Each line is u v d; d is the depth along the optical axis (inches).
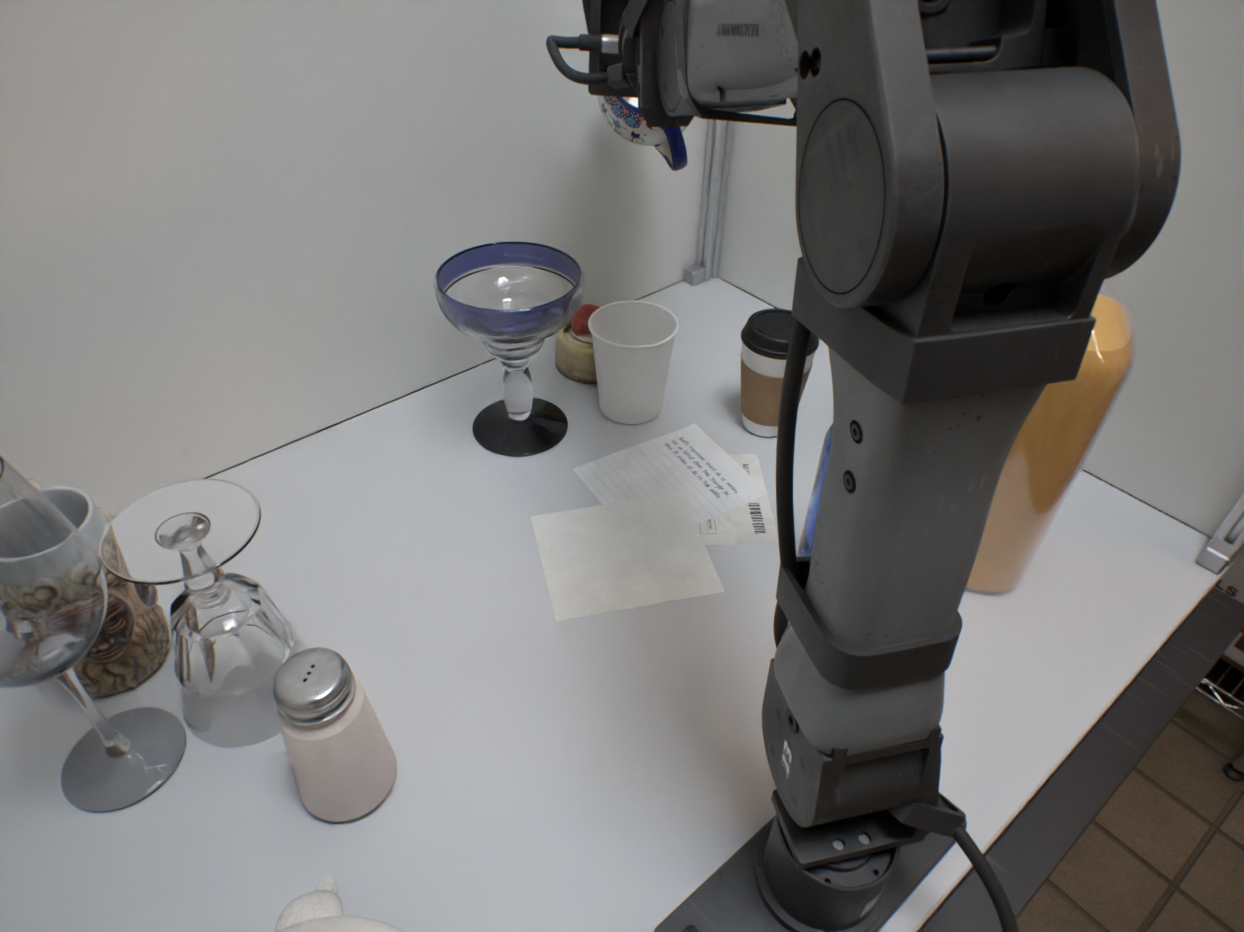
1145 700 21.89
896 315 9.66
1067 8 10.00
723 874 17.83
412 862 18.34
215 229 23.85
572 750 20.44
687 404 31.30
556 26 27.56
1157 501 27.19
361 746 17.84
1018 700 21.70
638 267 36.19
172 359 24.99
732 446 29.45
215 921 17.36
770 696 15.94
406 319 29.73
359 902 17.69
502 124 28.15
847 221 9.29
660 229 35.85
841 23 8.84
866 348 10.12
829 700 13.34
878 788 14.57
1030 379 9.97
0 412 22.67
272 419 28.29
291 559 25.08
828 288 9.97
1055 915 50.72
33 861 18.24
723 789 19.72
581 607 23.81
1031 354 9.75
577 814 19.21
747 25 12.79
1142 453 26.91
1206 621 23.92
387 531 26.03
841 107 9.08
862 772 14.45
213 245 24.05
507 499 27.22
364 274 27.70
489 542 25.73
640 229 35.06
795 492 27.67
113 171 21.46
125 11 19.90
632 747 20.52
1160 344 25.11
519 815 19.18
